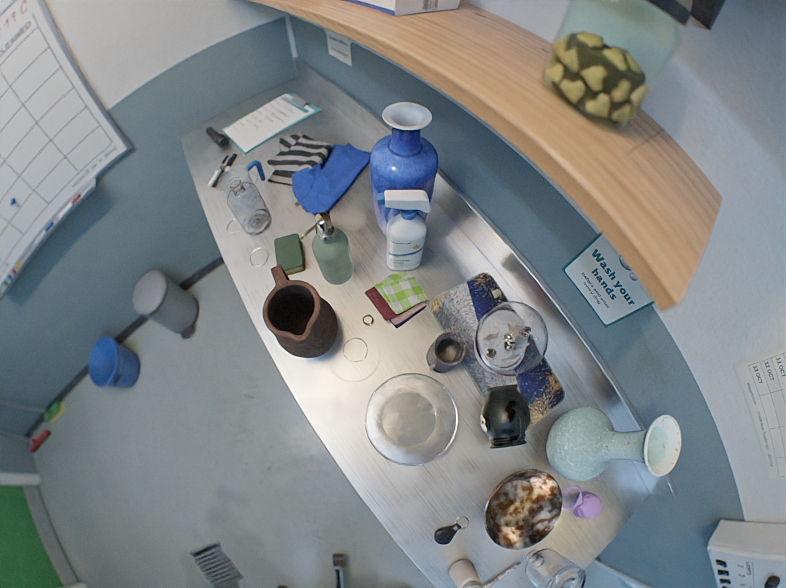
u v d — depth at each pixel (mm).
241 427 1416
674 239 168
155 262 1337
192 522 1204
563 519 531
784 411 164
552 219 507
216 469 1329
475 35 263
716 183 201
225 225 771
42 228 663
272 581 1124
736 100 120
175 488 1264
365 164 831
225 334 1583
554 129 199
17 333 782
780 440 168
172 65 667
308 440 1412
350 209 788
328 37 703
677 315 346
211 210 791
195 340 1564
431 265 736
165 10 471
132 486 1228
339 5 303
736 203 186
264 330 673
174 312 1394
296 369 646
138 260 1238
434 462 586
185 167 1066
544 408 620
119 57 493
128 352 1406
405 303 680
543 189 484
